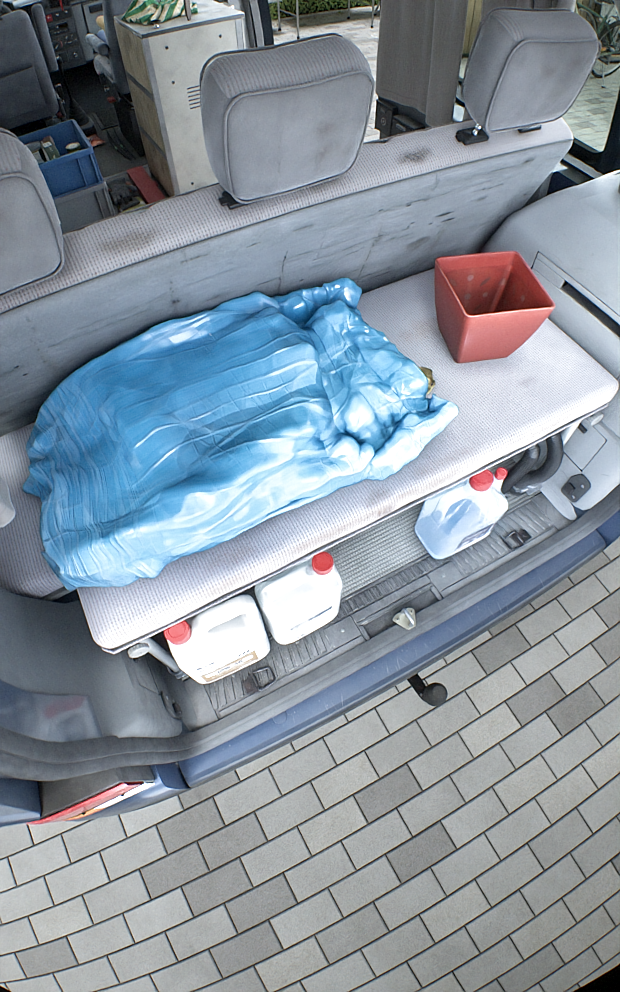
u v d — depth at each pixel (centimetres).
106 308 84.9
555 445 123.9
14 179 57.9
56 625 88.0
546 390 104.4
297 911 136.3
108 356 93.3
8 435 104.0
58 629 87.8
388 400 93.0
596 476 127.3
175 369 93.0
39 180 61.0
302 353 91.8
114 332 93.6
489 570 133.4
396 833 146.6
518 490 142.9
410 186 91.8
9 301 74.5
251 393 88.9
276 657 123.9
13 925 132.9
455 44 110.2
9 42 180.7
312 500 90.8
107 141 276.4
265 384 90.0
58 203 203.9
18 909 135.8
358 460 89.7
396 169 89.2
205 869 143.1
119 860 144.5
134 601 84.0
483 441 98.3
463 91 85.4
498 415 101.4
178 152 206.5
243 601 99.6
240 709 117.3
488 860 141.0
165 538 79.3
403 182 90.5
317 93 65.8
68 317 82.3
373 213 94.9
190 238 80.9
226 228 82.4
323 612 115.5
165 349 96.2
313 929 133.5
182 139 202.8
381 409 92.1
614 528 136.5
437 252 125.9
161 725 97.9
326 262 105.2
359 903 136.8
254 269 95.4
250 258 91.0
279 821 149.8
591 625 177.3
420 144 91.2
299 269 103.1
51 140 198.5
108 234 78.5
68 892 139.3
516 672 170.4
